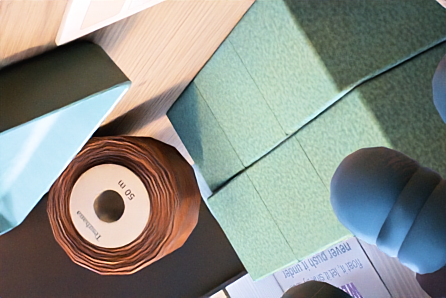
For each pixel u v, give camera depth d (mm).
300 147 558
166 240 604
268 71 540
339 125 518
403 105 503
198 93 634
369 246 888
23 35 362
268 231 632
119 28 425
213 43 566
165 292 735
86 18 375
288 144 568
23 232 717
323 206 565
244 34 544
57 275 712
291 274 1041
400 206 116
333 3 505
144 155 604
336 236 567
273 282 1090
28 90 382
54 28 374
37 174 545
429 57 525
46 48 393
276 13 504
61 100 385
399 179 117
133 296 725
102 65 402
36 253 713
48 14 355
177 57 548
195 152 684
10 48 368
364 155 121
